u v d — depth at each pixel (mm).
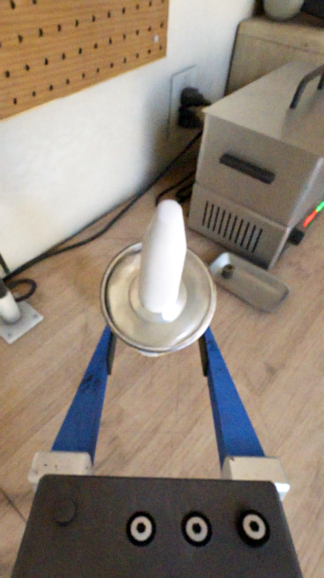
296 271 534
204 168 479
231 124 410
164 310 135
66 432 129
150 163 638
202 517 85
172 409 396
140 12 408
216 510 87
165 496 90
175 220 64
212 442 373
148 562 78
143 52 446
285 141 377
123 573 76
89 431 129
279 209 437
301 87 410
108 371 168
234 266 533
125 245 566
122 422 386
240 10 586
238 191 464
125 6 388
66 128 448
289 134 387
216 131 430
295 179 397
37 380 416
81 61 385
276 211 442
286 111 425
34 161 439
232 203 485
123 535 83
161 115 583
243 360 436
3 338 452
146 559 78
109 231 587
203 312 140
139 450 367
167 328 139
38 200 481
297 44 558
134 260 144
